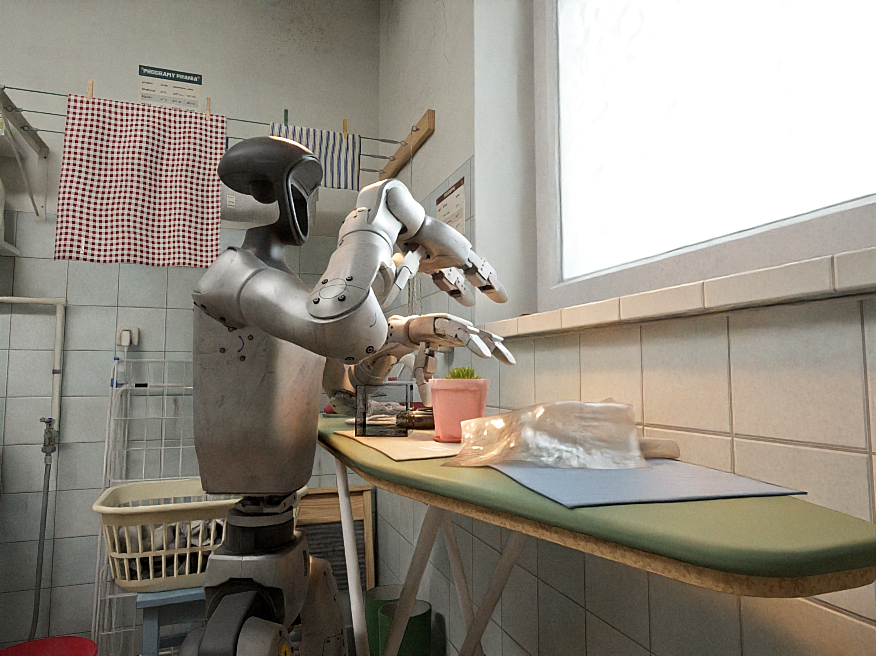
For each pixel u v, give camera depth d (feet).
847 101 2.387
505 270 4.630
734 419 2.187
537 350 3.598
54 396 6.103
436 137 5.512
